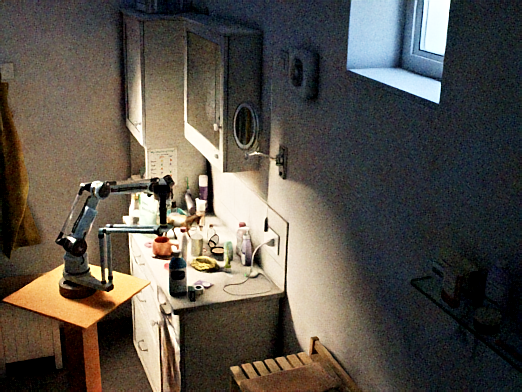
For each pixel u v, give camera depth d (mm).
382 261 2125
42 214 3897
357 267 2279
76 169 3887
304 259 2672
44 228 3928
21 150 3620
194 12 3536
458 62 1687
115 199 4031
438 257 1736
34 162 3785
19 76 3608
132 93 3664
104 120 3856
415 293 1970
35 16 3540
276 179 2856
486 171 1632
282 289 2891
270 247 2941
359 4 2161
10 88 3610
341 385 2369
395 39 2249
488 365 1692
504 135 1561
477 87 1631
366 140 2144
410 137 1917
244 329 2889
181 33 3403
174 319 2872
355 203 2250
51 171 3837
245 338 2906
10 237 3745
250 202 3149
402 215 1995
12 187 3639
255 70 2879
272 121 2835
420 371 1983
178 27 3388
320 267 2545
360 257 2254
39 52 3606
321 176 2463
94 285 2829
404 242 1999
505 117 1551
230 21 3138
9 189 3639
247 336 2906
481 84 1616
